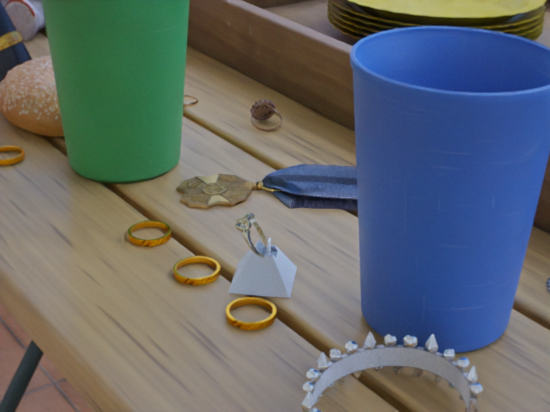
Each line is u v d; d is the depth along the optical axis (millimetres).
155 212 463
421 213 331
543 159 333
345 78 547
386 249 347
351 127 554
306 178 484
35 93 536
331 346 367
